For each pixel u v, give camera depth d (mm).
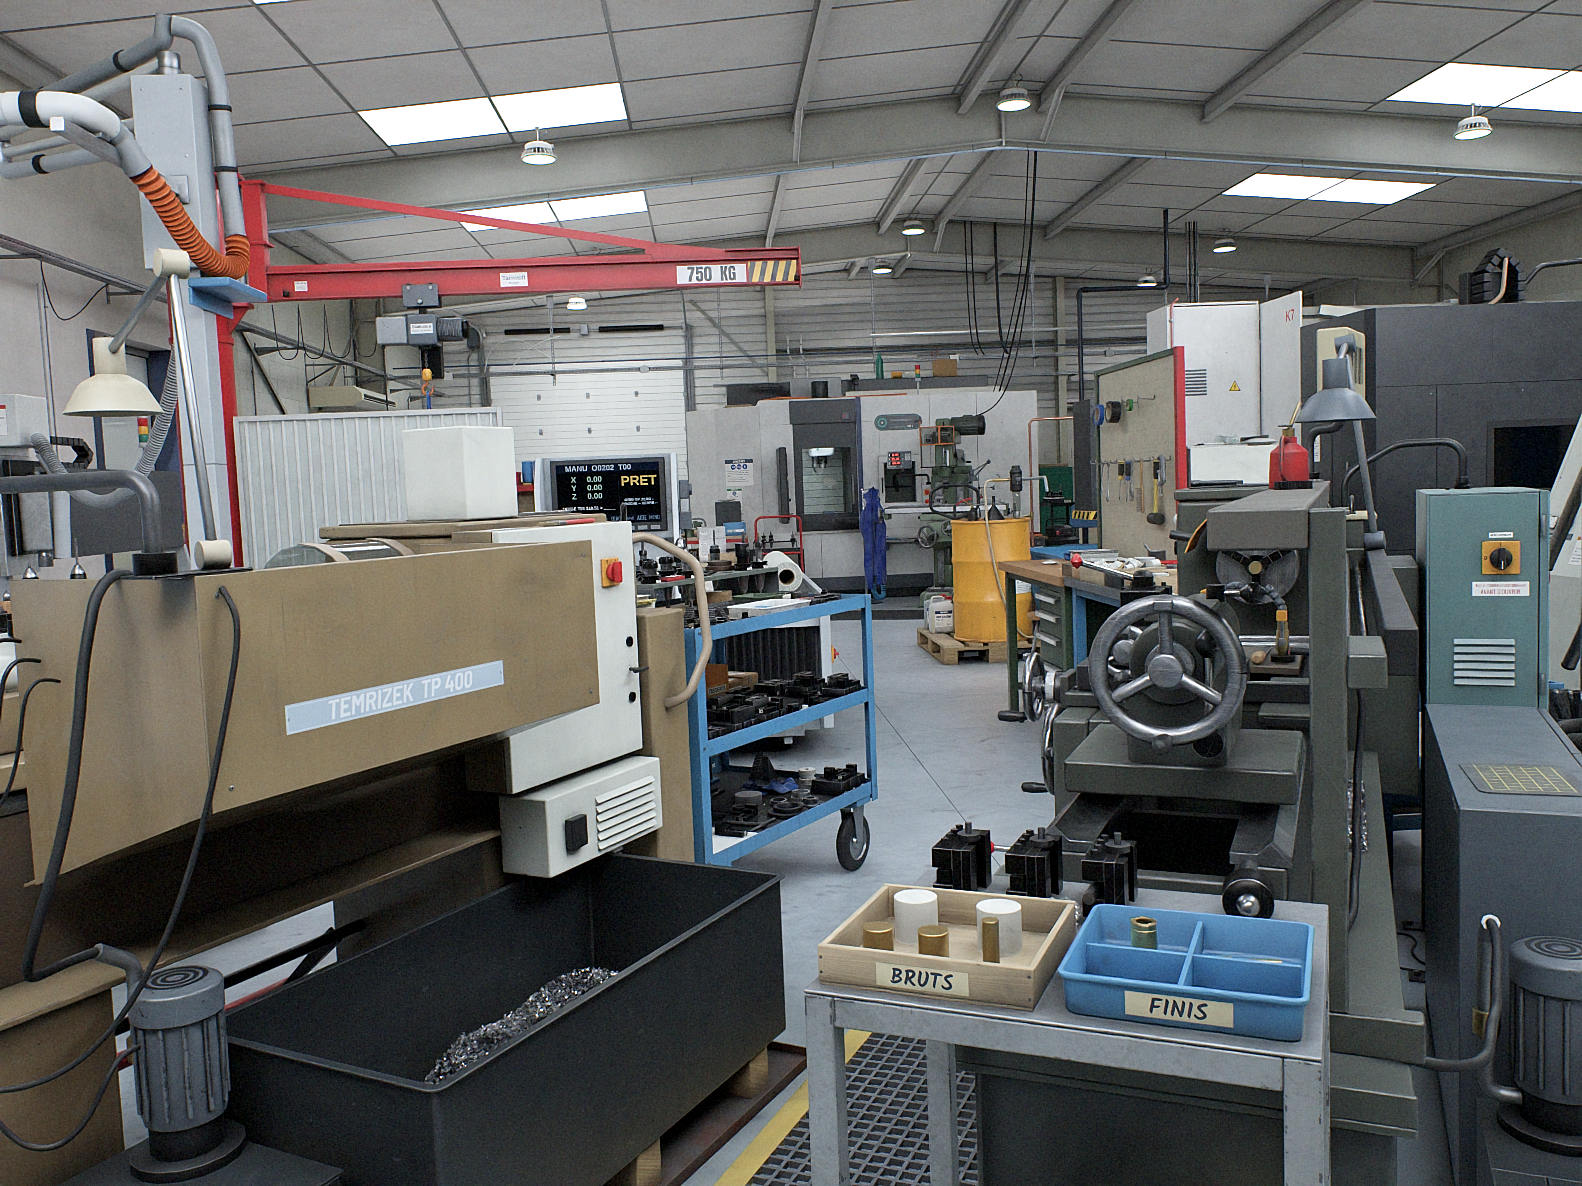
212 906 2383
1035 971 1161
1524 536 3063
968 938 1336
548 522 2991
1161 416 6142
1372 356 8093
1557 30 10483
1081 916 1400
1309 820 2354
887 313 22683
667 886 3025
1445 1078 2480
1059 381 22703
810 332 22647
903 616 12518
